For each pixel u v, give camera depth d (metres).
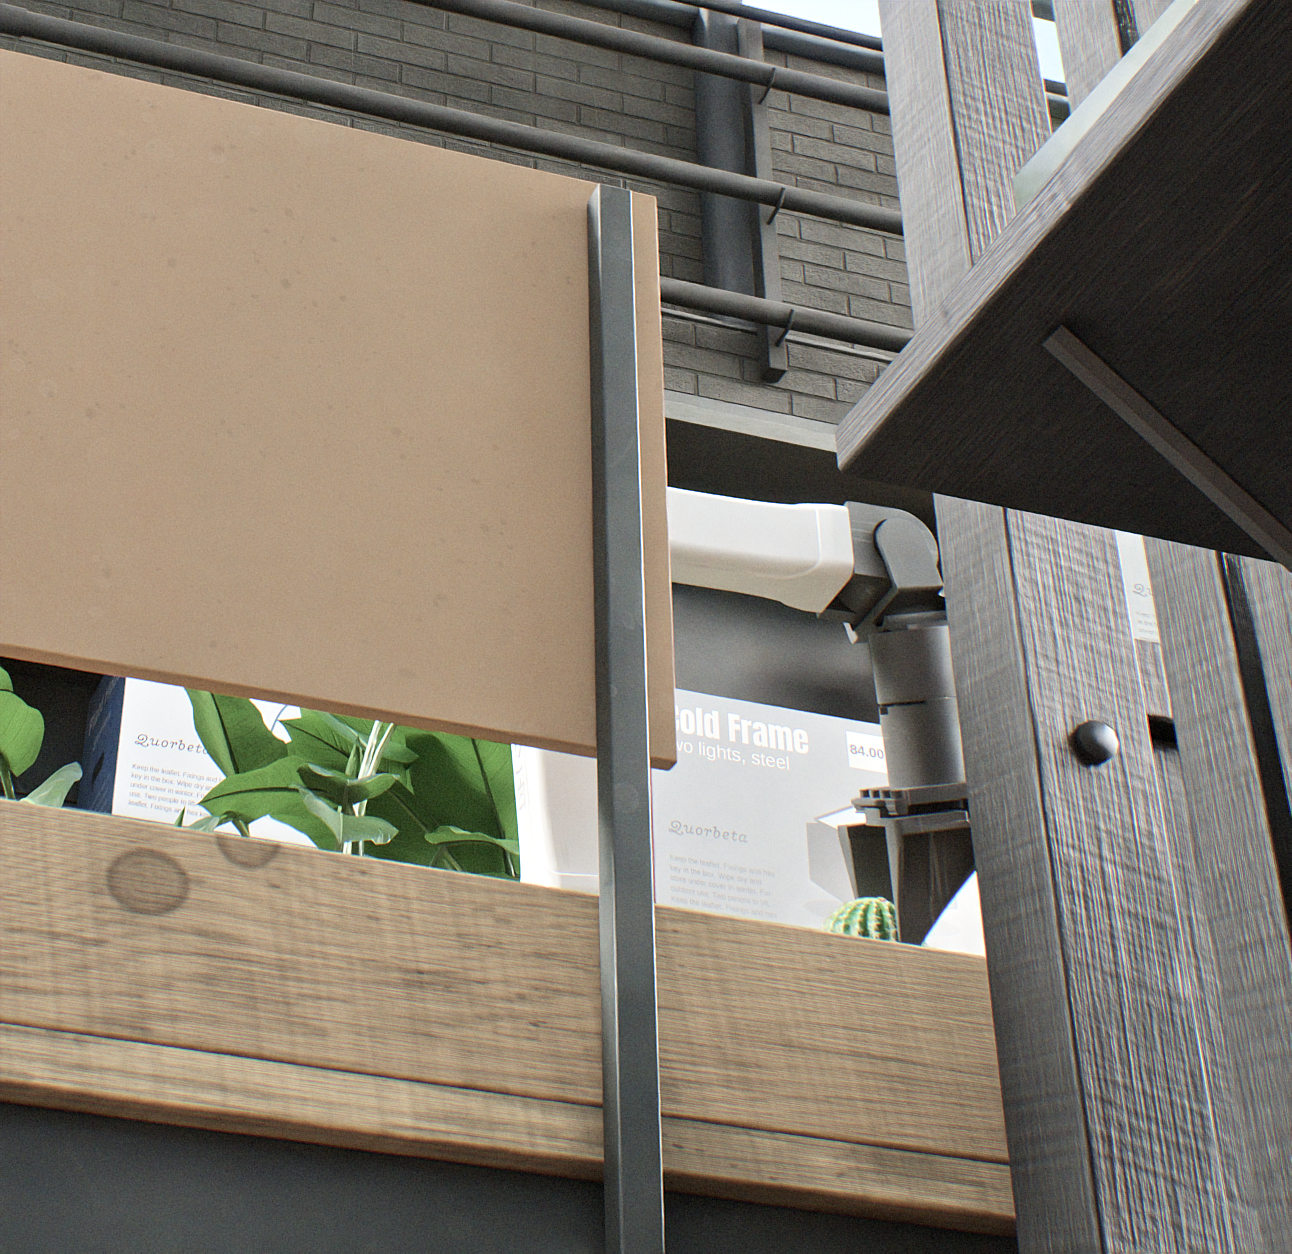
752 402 5.136
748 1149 1.342
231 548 1.440
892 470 0.996
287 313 1.548
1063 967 1.165
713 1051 1.368
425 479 1.508
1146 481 0.995
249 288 1.550
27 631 1.372
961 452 0.983
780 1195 1.346
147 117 1.604
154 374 1.493
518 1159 1.313
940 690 1.664
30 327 1.486
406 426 1.526
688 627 4.709
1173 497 1.004
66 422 1.456
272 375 1.518
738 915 3.939
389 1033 1.319
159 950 1.307
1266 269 0.881
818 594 1.709
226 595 1.421
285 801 1.721
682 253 5.450
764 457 4.552
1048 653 1.267
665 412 4.449
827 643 4.783
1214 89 0.806
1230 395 0.945
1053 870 1.193
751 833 4.029
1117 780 1.234
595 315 1.603
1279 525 0.885
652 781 4.031
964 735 1.300
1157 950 1.185
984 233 1.426
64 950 1.292
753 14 5.643
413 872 1.376
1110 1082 1.137
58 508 1.421
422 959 1.348
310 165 1.622
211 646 1.400
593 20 5.782
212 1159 1.282
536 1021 1.347
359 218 1.609
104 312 1.508
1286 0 0.772
